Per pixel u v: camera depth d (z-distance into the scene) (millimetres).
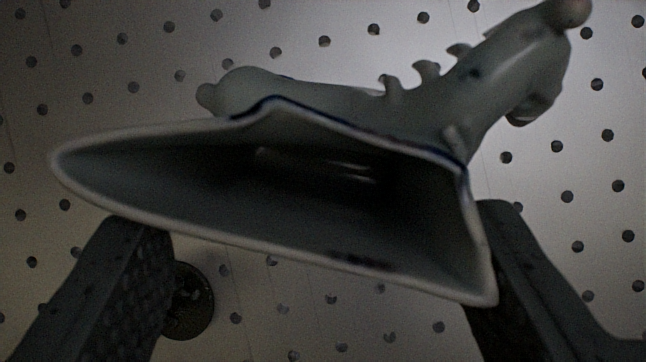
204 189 120
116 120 221
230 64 228
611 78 209
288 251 80
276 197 136
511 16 83
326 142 90
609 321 213
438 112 84
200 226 81
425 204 109
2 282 227
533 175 212
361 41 214
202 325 218
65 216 224
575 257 212
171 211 88
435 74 90
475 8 217
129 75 220
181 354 224
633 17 210
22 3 221
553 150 220
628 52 208
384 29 213
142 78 219
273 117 78
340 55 214
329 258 80
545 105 88
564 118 210
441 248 91
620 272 212
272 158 197
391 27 213
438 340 217
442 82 84
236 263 221
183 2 217
